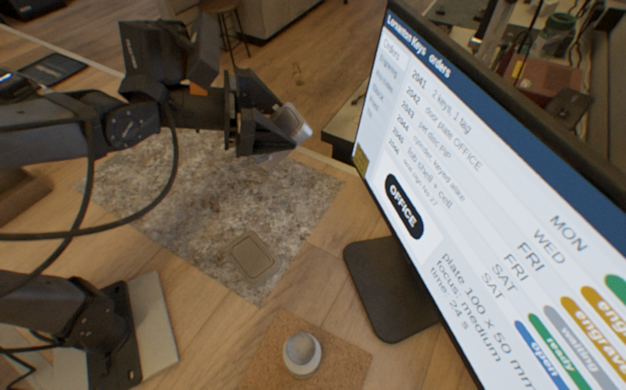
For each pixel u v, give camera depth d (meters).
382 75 0.454
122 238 0.645
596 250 0.223
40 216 0.682
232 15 2.719
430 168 0.389
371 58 2.671
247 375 0.485
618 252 0.210
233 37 2.606
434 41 0.339
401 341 0.515
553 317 0.267
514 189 0.278
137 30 0.332
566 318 0.255
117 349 0.487
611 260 0.215
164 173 0.755
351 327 0.530
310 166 0.766
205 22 0.376
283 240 0.635
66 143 0.300
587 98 0.593
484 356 0.362
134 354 0.488
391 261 0.590
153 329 0.521
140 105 0.348
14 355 0.460
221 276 0.589
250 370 0.490
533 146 0.253
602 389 0.239
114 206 0.695
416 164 0.416
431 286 0.441
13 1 3.020
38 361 0.504
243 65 2.627
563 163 0.233
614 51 0.840
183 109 0.393
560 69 0.745
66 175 0.757
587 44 1.039
